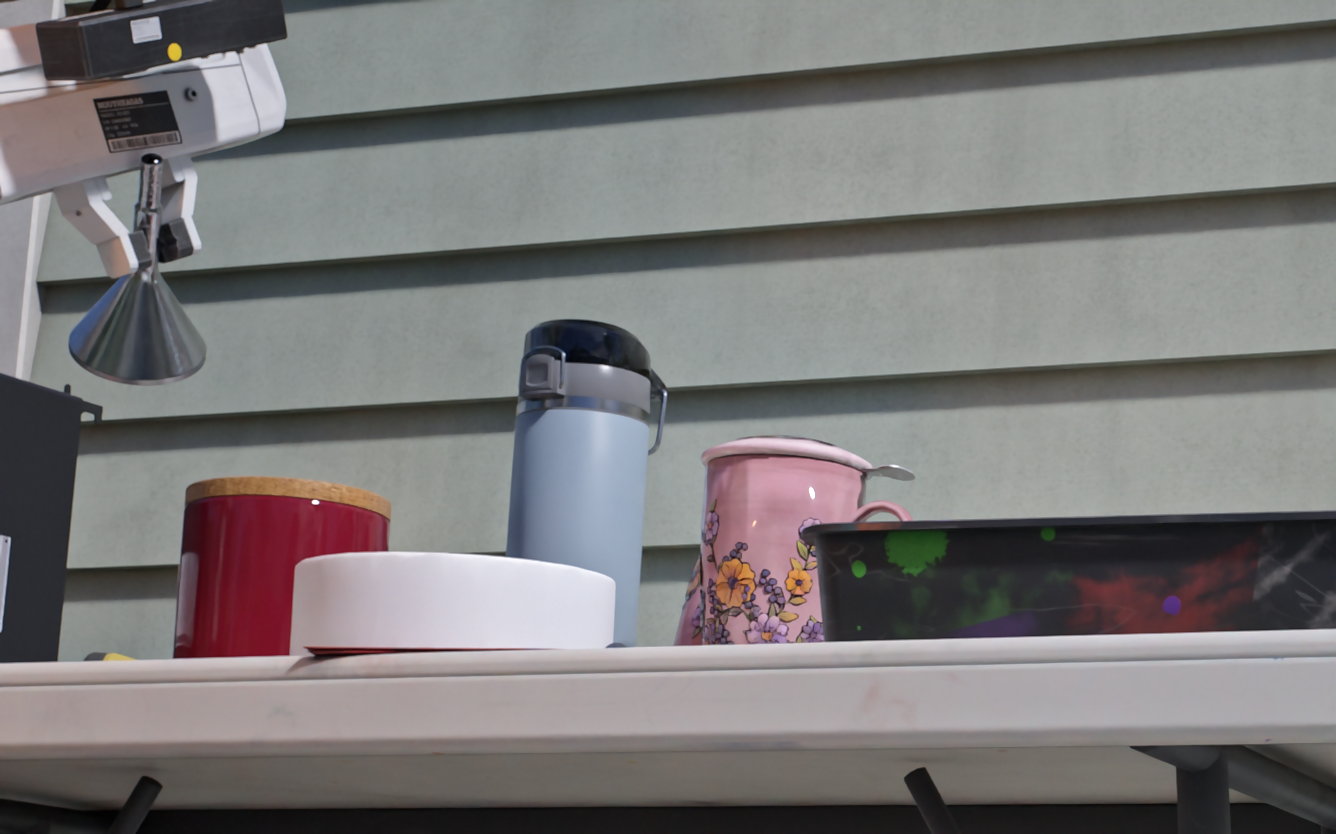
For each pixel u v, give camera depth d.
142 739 1.286
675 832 1.780
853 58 1.984
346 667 1.259
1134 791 1.619
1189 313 1.870
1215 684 1.130
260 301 2.115
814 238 1.979
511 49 2.081
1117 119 1.917
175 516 2.096
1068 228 1.918
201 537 1.486
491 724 1.231
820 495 1.429
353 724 1.253
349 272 2.097
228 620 1.469
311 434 2.080
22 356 2.156
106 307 1.340
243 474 2.088
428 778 1.650
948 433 1.914
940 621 1.233
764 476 1.424
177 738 1.280
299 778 1.670
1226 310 1.862
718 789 1.670
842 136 1.982
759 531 1.420
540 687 1.226
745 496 1.424
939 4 1.975
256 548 1.475
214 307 2.127
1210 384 1.864
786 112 2.003
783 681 1.190
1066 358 1.889
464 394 2.032
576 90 2.051
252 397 2.091
